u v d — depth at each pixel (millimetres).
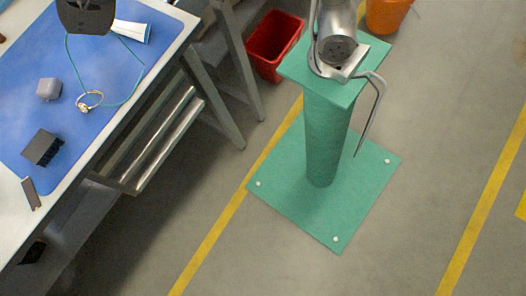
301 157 1536
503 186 1367
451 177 1412
